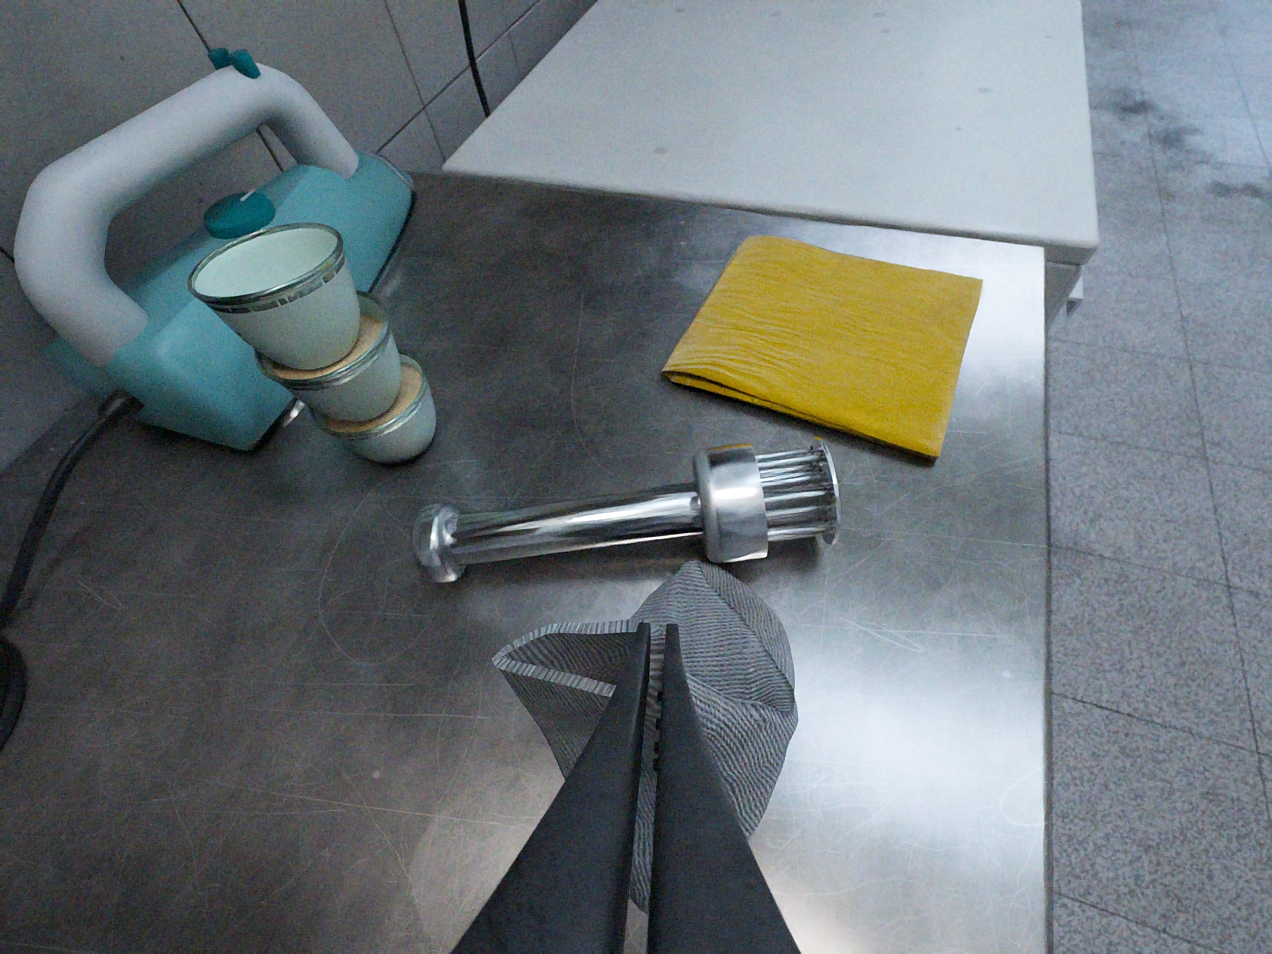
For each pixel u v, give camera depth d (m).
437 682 0.277
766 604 0.284
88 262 0.293
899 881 0.221
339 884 0.235
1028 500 0.303
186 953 0.227
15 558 0.337
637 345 0.389
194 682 0.287
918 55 0.599
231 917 0.232
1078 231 0.429
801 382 0.349
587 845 0.097
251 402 0.349
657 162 0.530
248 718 0.275
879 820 0.232
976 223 0.444
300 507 0.340
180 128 0.319
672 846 0.097
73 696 0.288
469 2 0.675
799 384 0.348
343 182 0.418
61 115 0.368
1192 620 1.090
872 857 0.225
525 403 0.369
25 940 0.234
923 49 0.605
